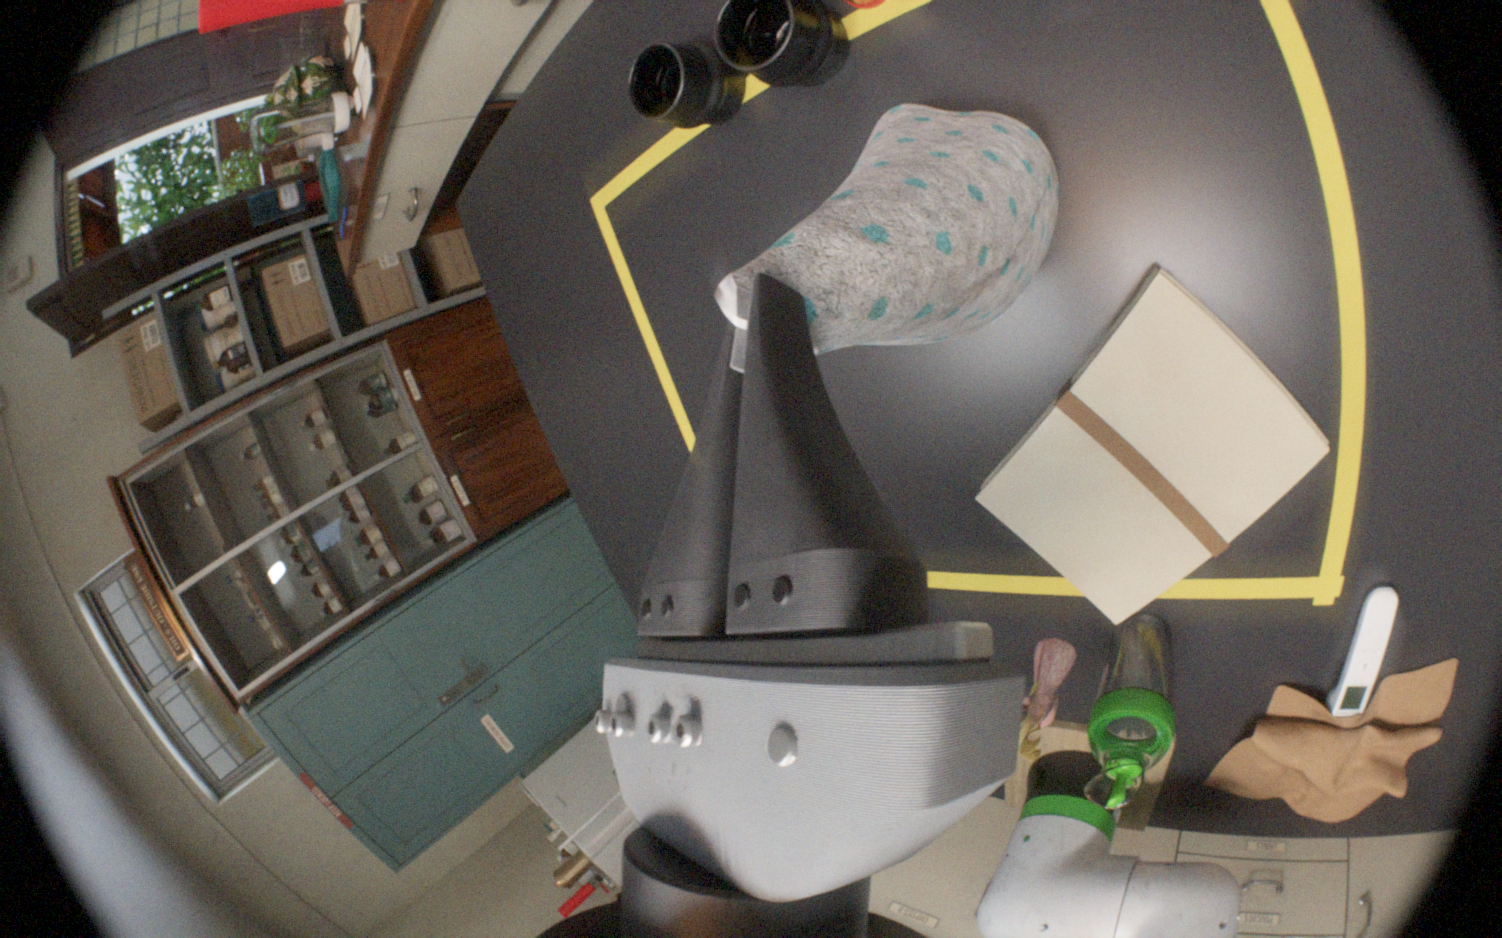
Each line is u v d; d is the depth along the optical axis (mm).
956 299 197
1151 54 198
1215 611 341
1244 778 349
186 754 1048
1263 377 230
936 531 525
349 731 1312
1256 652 318
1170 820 451
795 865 56
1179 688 393
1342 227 158
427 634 1590
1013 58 263
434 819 1482
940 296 185
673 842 81
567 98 545
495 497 1887
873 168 194
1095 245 301
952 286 187
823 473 88
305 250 1354
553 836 1433
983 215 187
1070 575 404
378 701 1414
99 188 1373
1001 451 436
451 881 1749
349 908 1368
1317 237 177
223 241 1109
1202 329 251
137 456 1001
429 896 1656
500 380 1911
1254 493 262
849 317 155
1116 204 276
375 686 1415
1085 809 432
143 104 657
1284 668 298
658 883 67
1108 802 277
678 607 106
